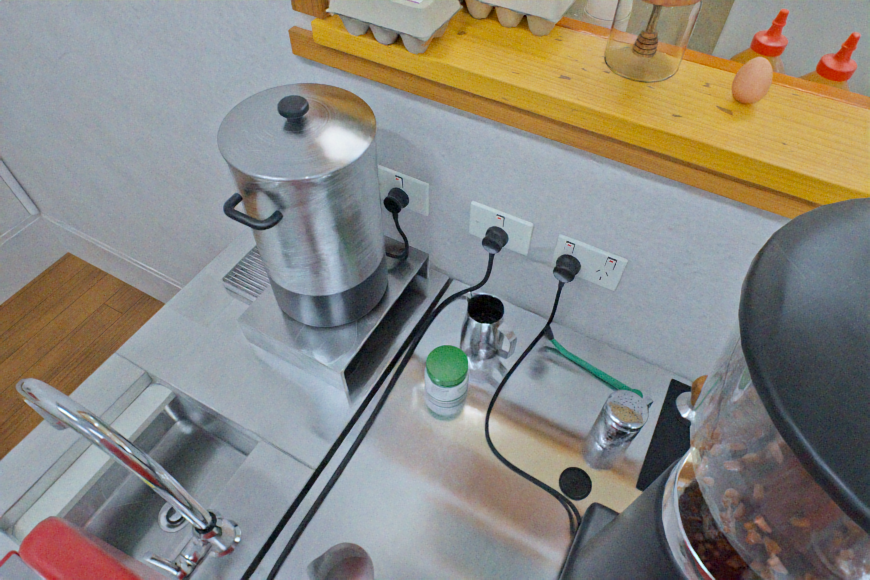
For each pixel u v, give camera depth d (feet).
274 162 2.358
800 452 0.812
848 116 2.299
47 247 7.546
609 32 2.687
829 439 0.800
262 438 3.055
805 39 8.227
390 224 3.731
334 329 3.214
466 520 2.801
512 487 2.904
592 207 2.801
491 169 2.953
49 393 1.911
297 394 3.214
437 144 3.016
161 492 2.089
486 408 3.174
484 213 3.170
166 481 2.073
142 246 6.318
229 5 3.048
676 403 3.154
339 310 3.099
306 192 2.406
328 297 2.990
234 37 3.205
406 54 2.580
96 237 6.884
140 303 7.315
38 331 7.033
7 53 4.675
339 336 3.185
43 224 7.370
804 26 8.122
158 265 6.499
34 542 1.044
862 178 2.065
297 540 2.735
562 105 2.371
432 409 3.167
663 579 1.615
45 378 6.633
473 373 3.310
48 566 1.018
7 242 7.045
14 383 6.588
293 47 2.951
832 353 0.880
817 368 0.863
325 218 2.552
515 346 3.187
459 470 2.955
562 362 3.363
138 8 3.440
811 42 8.217
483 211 3.163
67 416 1.873
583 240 2.986
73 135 5.164
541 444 3.048
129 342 3.414
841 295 0.950
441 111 2.843
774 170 2.125
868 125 2.263
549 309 3.538
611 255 2.935
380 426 3.101
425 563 2.679
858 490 0.760
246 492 2.873
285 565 2.667
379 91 2.953
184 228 5.408
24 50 4.499
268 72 3.271
